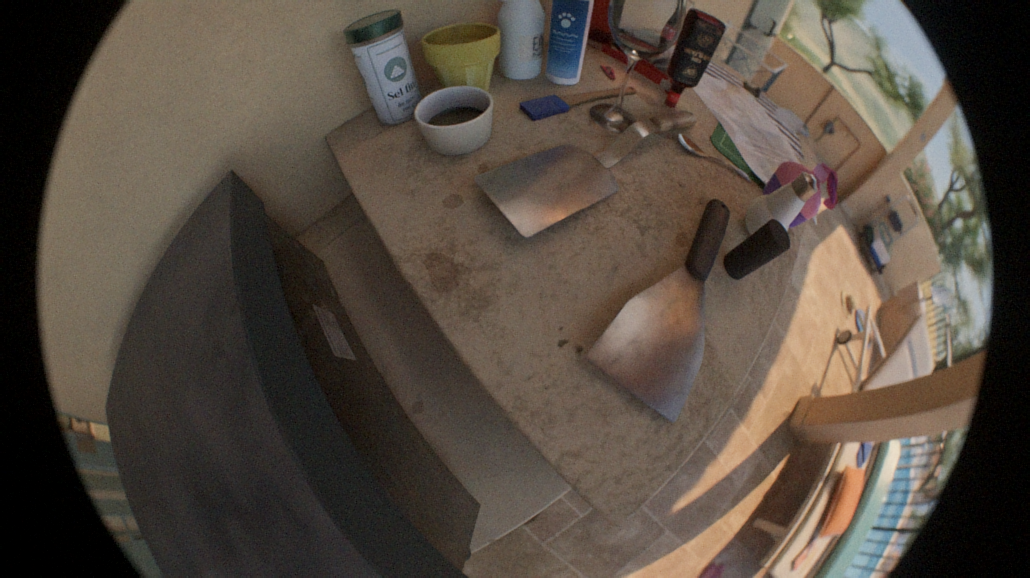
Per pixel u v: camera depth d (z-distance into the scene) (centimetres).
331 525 8.2
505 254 24.5
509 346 21.6
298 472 9.1
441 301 22.9
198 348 10.9
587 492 17.1
